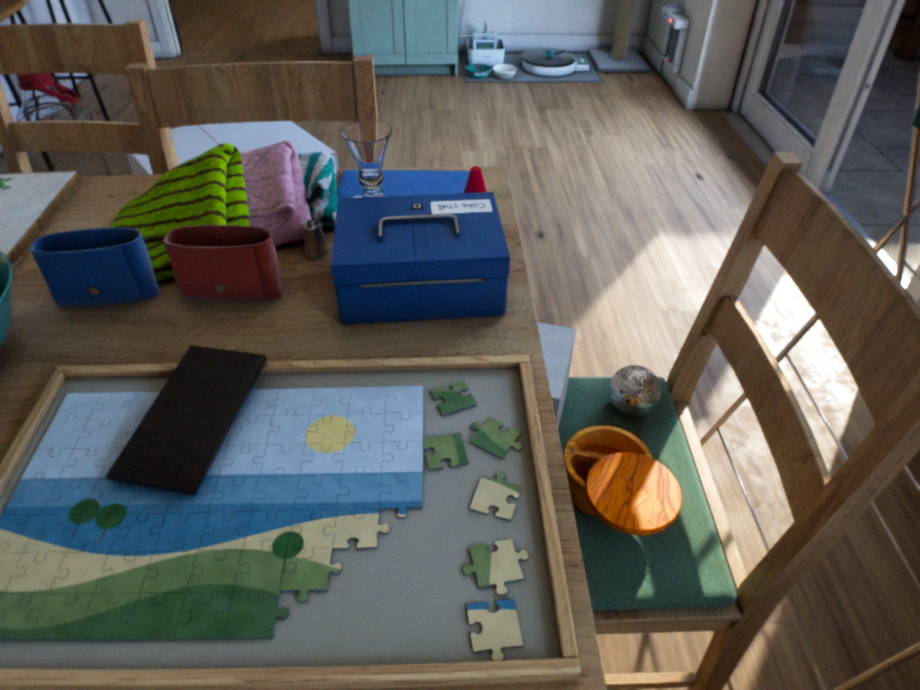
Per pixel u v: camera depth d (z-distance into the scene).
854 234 0.702
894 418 0.590
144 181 1.036
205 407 0.636
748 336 0.895
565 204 2.466
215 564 0.527
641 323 1.943
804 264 0.777
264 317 0.779
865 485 0.627
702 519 0.886
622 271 2.142
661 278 2.115
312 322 0.772
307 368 0.694
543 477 0.587
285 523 0.557
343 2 3.600
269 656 0.474
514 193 2.526
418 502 0.575
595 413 1.032
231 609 0.499
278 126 1.891
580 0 3.642
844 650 1.214
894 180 2.660
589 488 0.846
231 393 0.650
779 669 1.190
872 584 1.315
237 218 0.850
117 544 0.539
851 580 1.323
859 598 1.293
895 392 0.601
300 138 1.828
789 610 1.276
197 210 0.845
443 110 3.136
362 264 0.712
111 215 0.957
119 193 1.007
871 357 0.645
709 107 3.182
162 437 0.609
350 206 0.804
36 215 0.929
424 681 0.458
